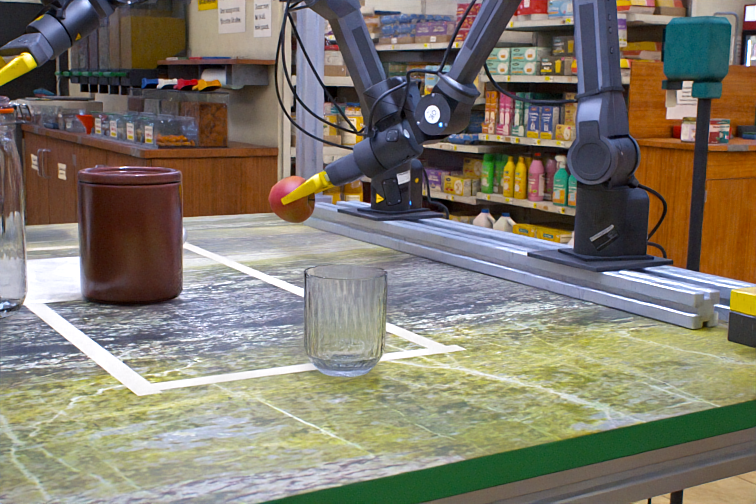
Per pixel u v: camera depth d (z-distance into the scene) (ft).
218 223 6.210
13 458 2.349
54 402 2.757
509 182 19.319
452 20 22.640
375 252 5.273
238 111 14.693
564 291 4.281
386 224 5.406
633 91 16.307
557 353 3.363
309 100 6.627
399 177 5.573
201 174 13.184
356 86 5.531
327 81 13.808
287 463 2.353
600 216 4.219
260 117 14.061
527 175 19.172
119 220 3.868
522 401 2.847
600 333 3.646
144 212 3.886
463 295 4.251
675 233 15.664
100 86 17.648
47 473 2.265
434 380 3.031
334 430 2.581
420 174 5.715
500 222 19.453
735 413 2.871
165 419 2.639
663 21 16.554
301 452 2.424
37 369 3.062
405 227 5.257
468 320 3.805
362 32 5.372
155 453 2.399
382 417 2.688
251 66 13.632
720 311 3.887
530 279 4.459
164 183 3.929
